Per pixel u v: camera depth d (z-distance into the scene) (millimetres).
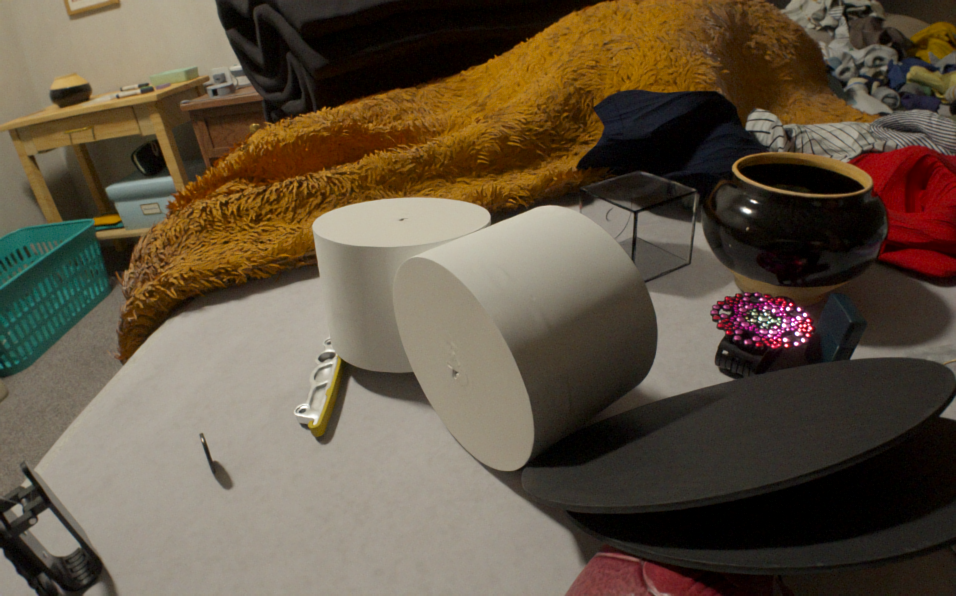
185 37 1806
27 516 230
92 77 1879
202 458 344
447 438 344
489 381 268
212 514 303
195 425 372
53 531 293
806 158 446
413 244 340
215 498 314
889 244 470
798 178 473
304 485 319
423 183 636
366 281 349
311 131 687
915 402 175
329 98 906
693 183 590
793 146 640
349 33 874
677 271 503
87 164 1996
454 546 276
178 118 1731
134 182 1804
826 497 184
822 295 434
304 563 273
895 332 393
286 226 578
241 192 584
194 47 1825
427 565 267
